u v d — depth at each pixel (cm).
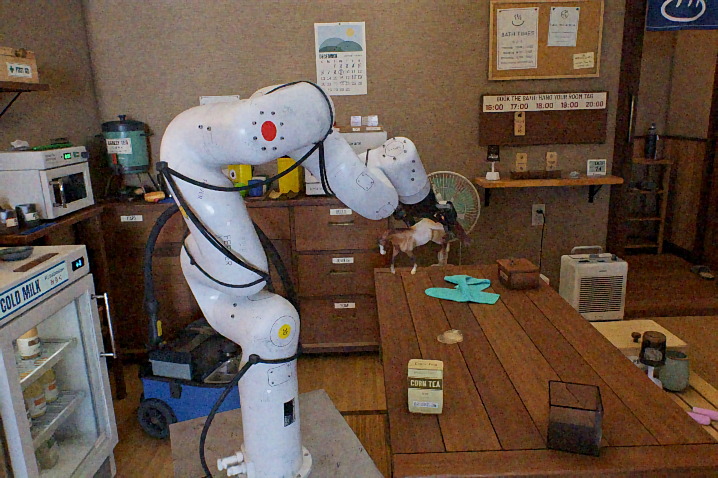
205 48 275.2
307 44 275.2
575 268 263.0
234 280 75.6
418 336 123.8
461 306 141.5
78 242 258.7
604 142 288.6
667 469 77.2
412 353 115.5
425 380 91.0
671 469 77.2
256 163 69.2
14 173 188.6
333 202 249.5
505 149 289.0
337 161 89.1
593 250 303.1
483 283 157.8
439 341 120.9
